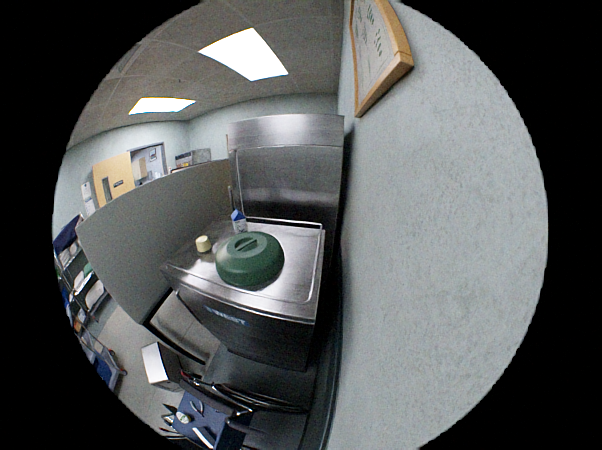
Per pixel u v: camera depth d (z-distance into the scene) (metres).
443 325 0.072
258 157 0.765
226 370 0.818
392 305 0.180
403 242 0.184
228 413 0.214
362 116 0.424
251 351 0.694
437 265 0.104
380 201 0.294
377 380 0.131
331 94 2.102
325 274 1.099
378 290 0.248
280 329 0.393
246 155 0.768
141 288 0.437
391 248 0.223
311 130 0.652
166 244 0.637
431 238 0.120
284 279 0.436
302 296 0.383
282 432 0.362
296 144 0.701
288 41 0.642
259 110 2.463
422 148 0.128
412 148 0.152
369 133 0.361
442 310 0.080
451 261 0.085
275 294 0.387
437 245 0.109
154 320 1.008
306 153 0.716
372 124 0.323
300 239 0.624
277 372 0.877
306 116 0.618
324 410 0.241
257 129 0.685
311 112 2.367
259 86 1.752
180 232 0.744
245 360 0.942
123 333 0.604
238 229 0.648
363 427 0.070
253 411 0.317
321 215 0.873
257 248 0.458
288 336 0.415
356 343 0.285
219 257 0.427
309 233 0.665
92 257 0.165
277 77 1.488
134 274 0.406
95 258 0.183
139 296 0.413
